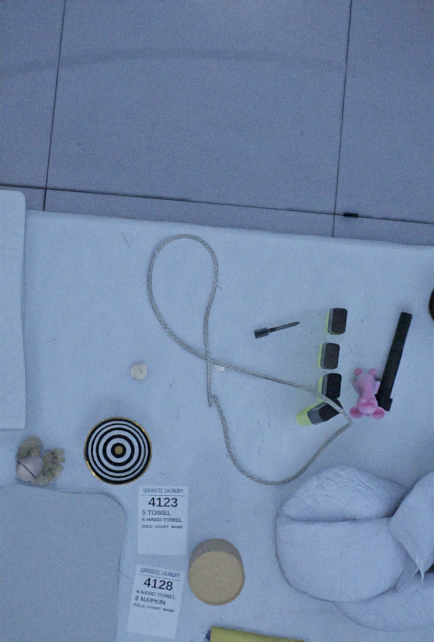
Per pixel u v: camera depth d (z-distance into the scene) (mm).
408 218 3168
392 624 2215
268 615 2300
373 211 3168
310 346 2311
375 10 3180
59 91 3173
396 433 2307
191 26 3177
